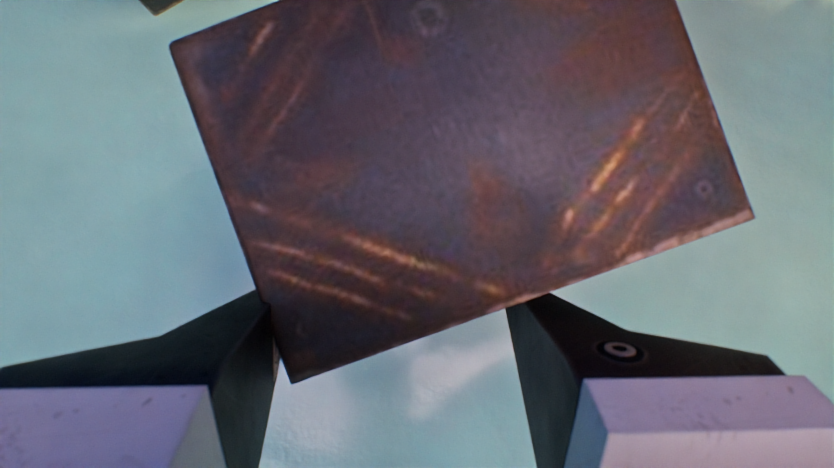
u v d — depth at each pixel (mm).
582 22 115
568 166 115
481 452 245
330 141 117
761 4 261
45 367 85
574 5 115
